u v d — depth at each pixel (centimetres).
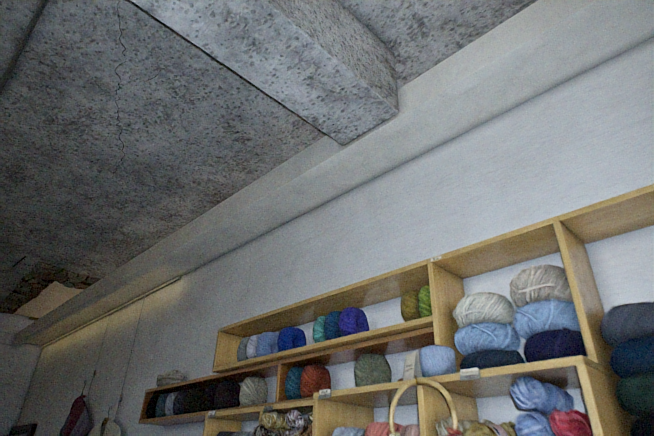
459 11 174.3
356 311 177.1
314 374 180.8
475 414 139.6
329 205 237.1
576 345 113.6
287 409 177.7
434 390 128.5
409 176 202.7
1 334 506.7
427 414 122.4
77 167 270.3
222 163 263.1
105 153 257.7
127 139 246.4
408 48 189.8
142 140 246.8
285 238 254.8
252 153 254.2
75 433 345.3
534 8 146.5
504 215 160.9
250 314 251.0
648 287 121.5
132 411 308.0
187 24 143.1
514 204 159.7
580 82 159.3
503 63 151.3
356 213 219.1
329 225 230.6
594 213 121.4
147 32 186.4
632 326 104.8
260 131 237.9
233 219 247.9
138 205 306.8
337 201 233.5
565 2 138.5
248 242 282.6
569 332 115.7
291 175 215.7
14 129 241.7
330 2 165.5
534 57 154.9
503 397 137.5
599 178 141.8
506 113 177.4
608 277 129.3
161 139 245.7
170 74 205.6
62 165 269.0
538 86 166.1
